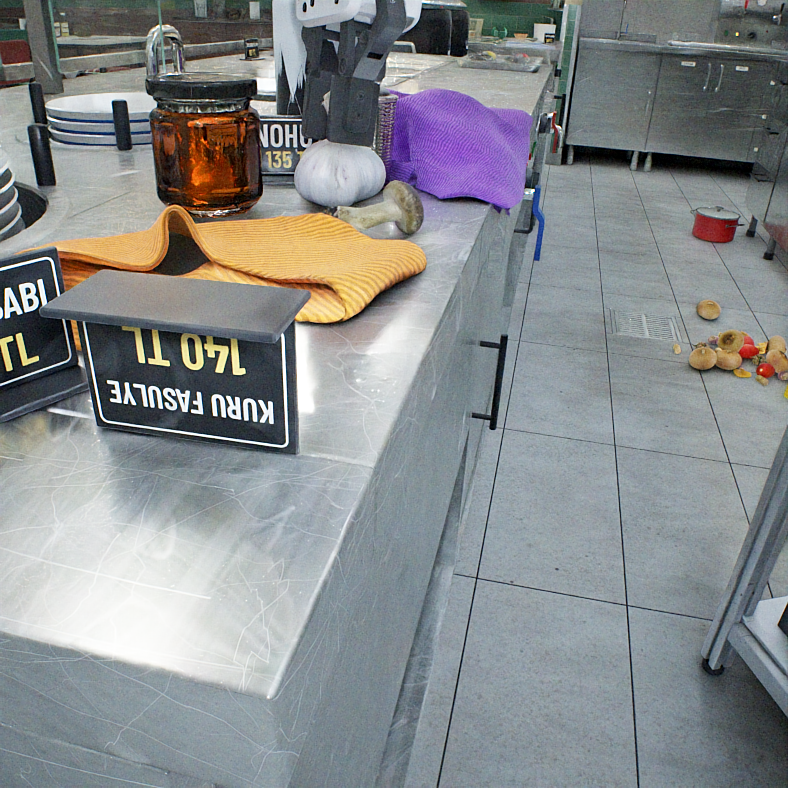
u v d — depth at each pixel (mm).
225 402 216
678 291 2976
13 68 1033
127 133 627
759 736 1131
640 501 1683
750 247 3616
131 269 332
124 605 164
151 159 605
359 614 394
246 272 346
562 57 4913
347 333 304
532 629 1323
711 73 4789
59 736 173
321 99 472
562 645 1291
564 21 4799
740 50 4677
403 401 255
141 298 202
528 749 1103
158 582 171
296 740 168
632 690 1209
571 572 1462
